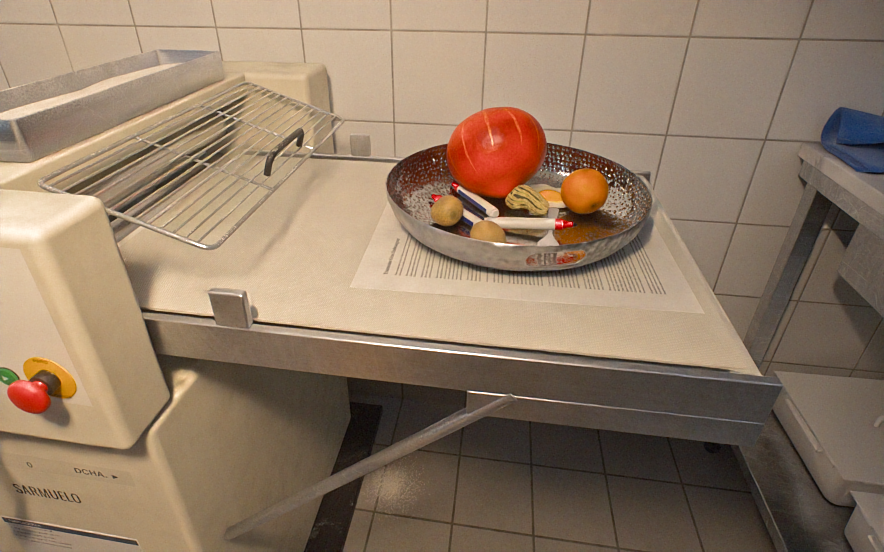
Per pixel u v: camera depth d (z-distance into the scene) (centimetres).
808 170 102.6
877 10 91.3
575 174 75.6
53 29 118.0
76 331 46.8
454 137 77.8
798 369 131.6
